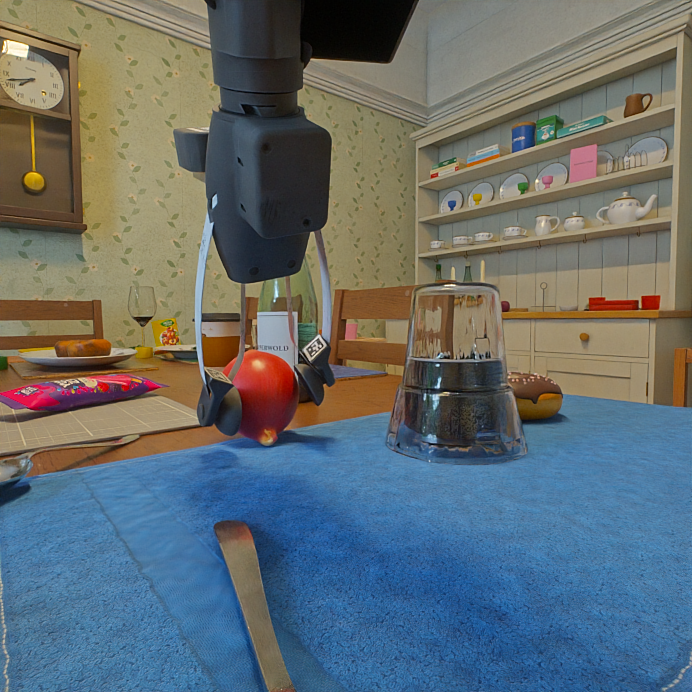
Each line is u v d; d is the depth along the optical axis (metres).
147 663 0.140
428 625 0.157
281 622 0.158
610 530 0.226
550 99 2.252
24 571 0.192
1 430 0.441
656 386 1.647
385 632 0.153
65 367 0.952
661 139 1.928
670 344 1.716
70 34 1.771
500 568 0.192
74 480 0.301
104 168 1.860
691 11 1.859
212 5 0.206
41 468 0.338
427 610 0.165
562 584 0.181
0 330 1.675
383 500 0.263
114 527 0.231
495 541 0.214
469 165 2.482
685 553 0.204
